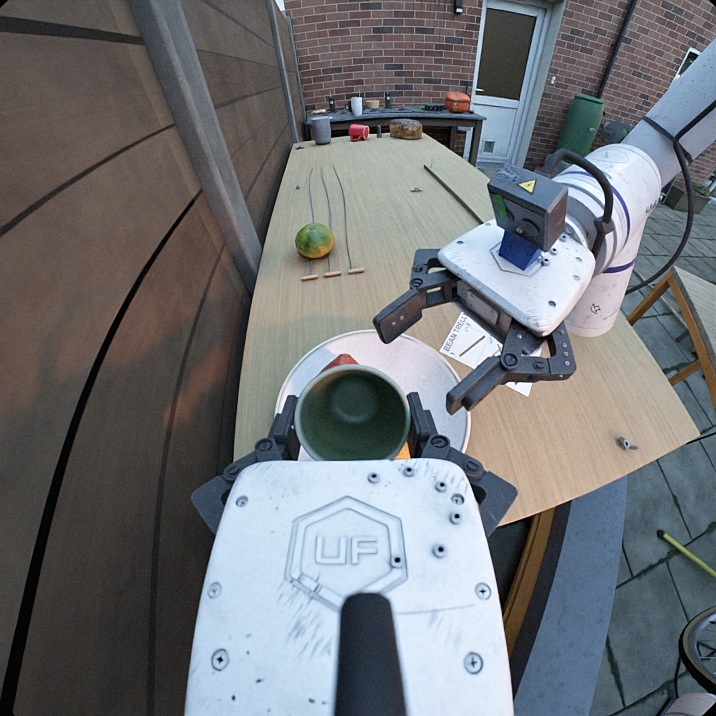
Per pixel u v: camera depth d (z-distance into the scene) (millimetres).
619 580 663
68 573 96
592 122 2010
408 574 65
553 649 454
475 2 1436
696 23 1137
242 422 348
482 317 198
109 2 117
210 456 316
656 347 1273
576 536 632
